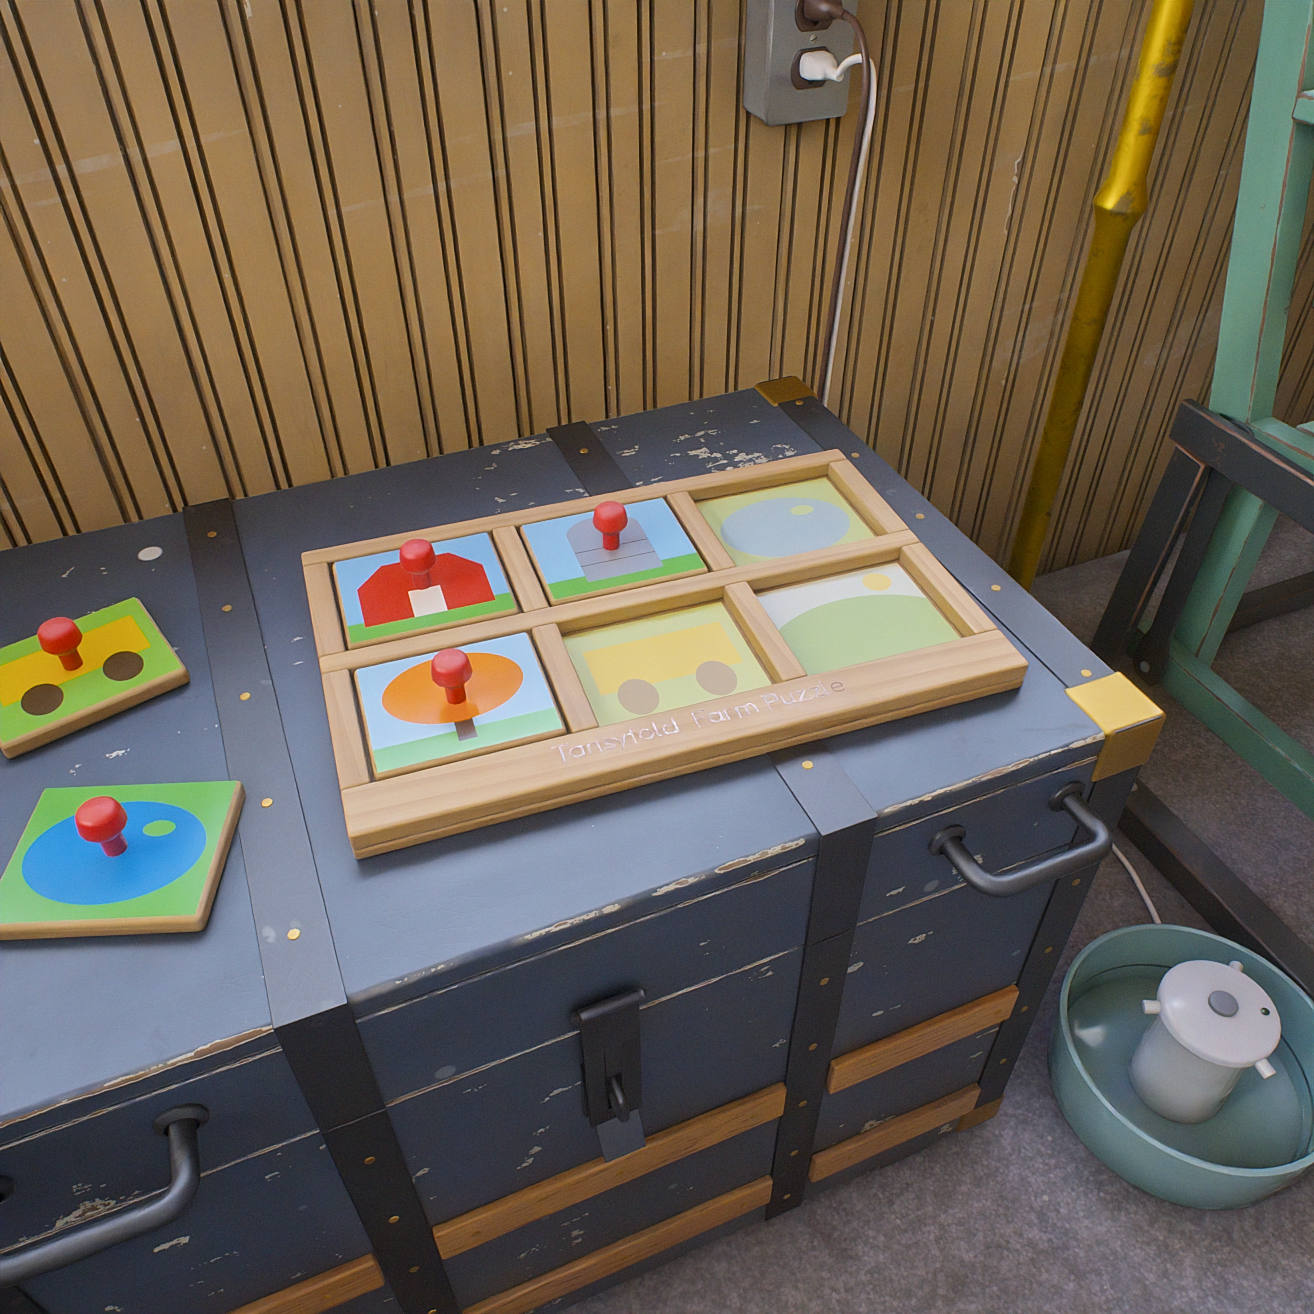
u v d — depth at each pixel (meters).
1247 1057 0.784
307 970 0.457
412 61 0.761
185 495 0.894
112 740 0.560
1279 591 1.319
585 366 0.962
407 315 0.873
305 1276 0.581
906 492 0.719
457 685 0.536
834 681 0.561
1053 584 1.388
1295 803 0.928
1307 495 0.808
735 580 0.625
